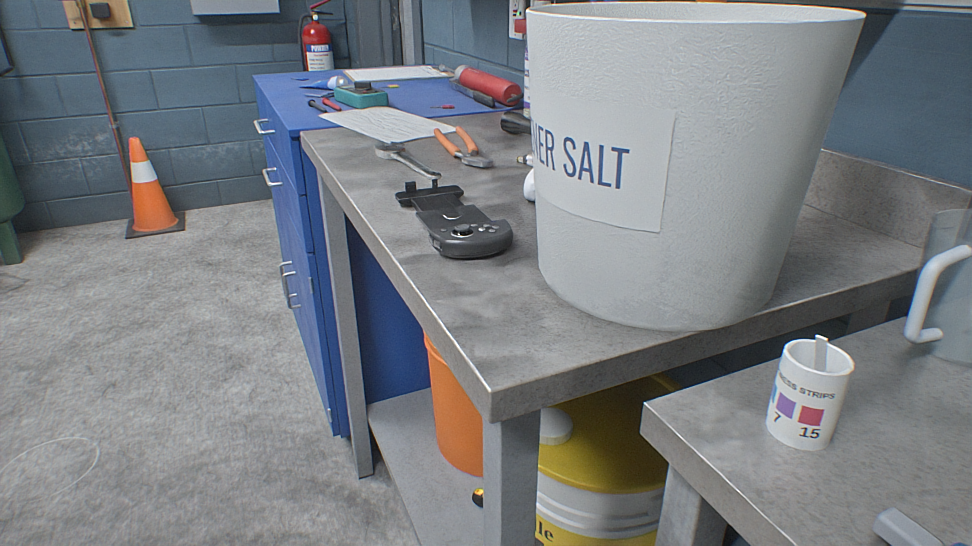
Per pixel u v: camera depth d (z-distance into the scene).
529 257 0.682
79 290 2.502
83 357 2.068
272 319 2.291
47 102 2.881
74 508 1.487
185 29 2.999
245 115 3.266
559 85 0.491
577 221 0.529
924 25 0.687
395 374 1.583
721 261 0.503
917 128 0.714
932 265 0.451
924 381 0.475
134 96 3.018
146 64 2.986
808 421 0.397
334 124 1.273
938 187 0.672
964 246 0.460
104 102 2.976
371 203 0.841
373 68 1.999
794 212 0.520
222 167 3.321
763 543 0.364
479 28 1.760
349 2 3.136
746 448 0.409
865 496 0.372
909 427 0.428
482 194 0.874
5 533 1.421
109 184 3.126
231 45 3.107
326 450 1.665
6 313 2.335
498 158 1.041
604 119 0.468
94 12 2.759
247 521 1.451
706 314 0.529
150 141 3.126
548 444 0.873
